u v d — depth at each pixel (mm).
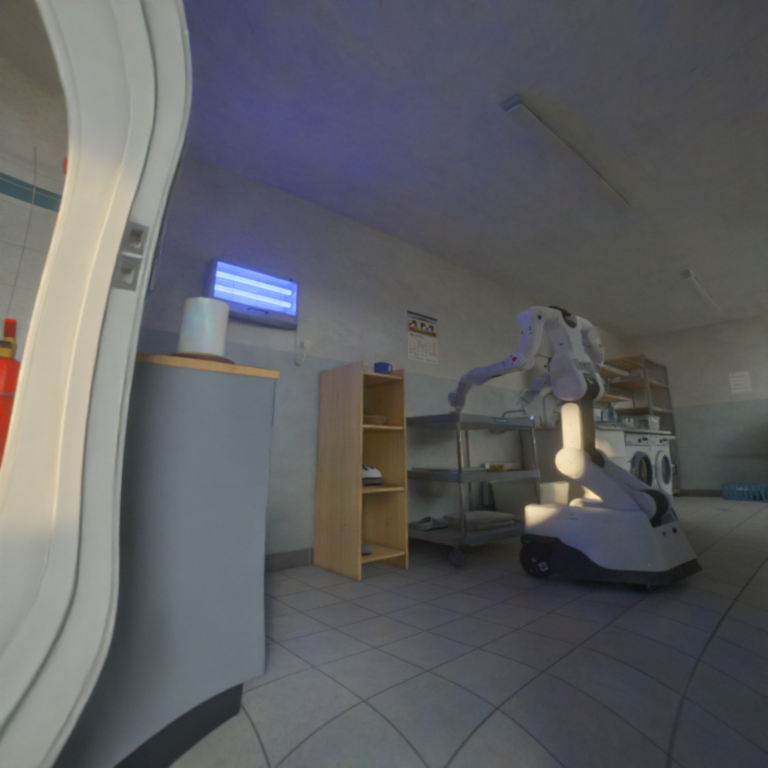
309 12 1384
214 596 827
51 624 472
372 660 1045
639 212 2529
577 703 864
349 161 2140
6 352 976
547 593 1587
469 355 3269
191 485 846
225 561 859
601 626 1212
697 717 904
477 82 1592
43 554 482
